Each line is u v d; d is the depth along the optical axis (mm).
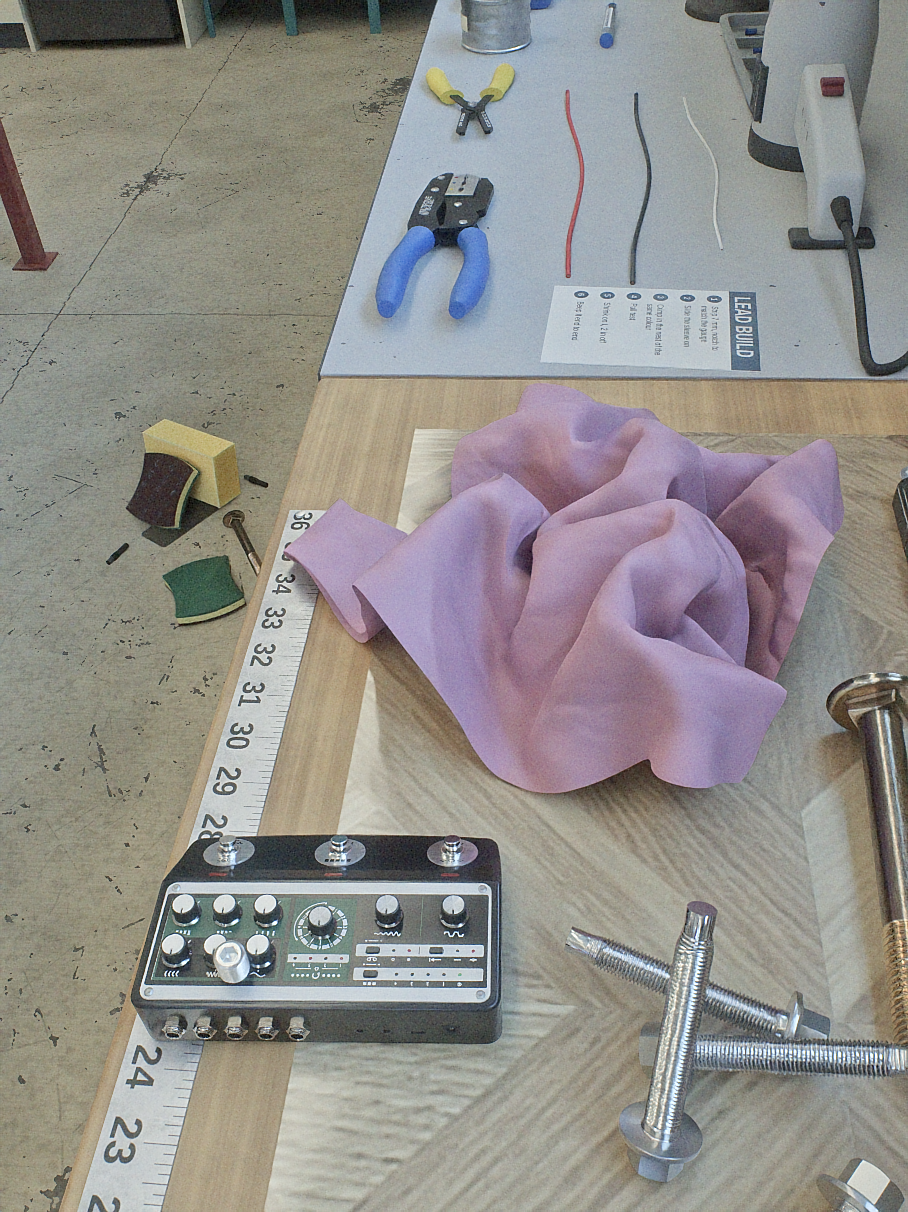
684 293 770
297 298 2608
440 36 1180
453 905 400
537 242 836
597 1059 392
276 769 492
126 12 3837
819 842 451
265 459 2162
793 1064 358
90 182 3141
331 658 539
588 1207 358
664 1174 353
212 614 1837
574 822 464
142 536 2013
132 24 3863
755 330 731
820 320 737
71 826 1565
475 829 463
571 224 847
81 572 1951
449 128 1001
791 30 838
